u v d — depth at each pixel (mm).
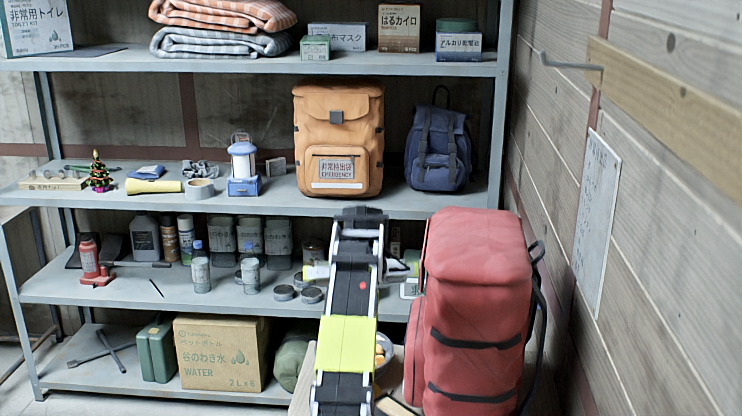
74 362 2605
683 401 743
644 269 900
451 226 1250
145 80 2505
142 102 2540
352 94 2046
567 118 1424
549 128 1629
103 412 2501
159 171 2414
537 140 1798
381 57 2076
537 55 1837
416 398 1260
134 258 2633
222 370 2439
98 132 2603
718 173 627
